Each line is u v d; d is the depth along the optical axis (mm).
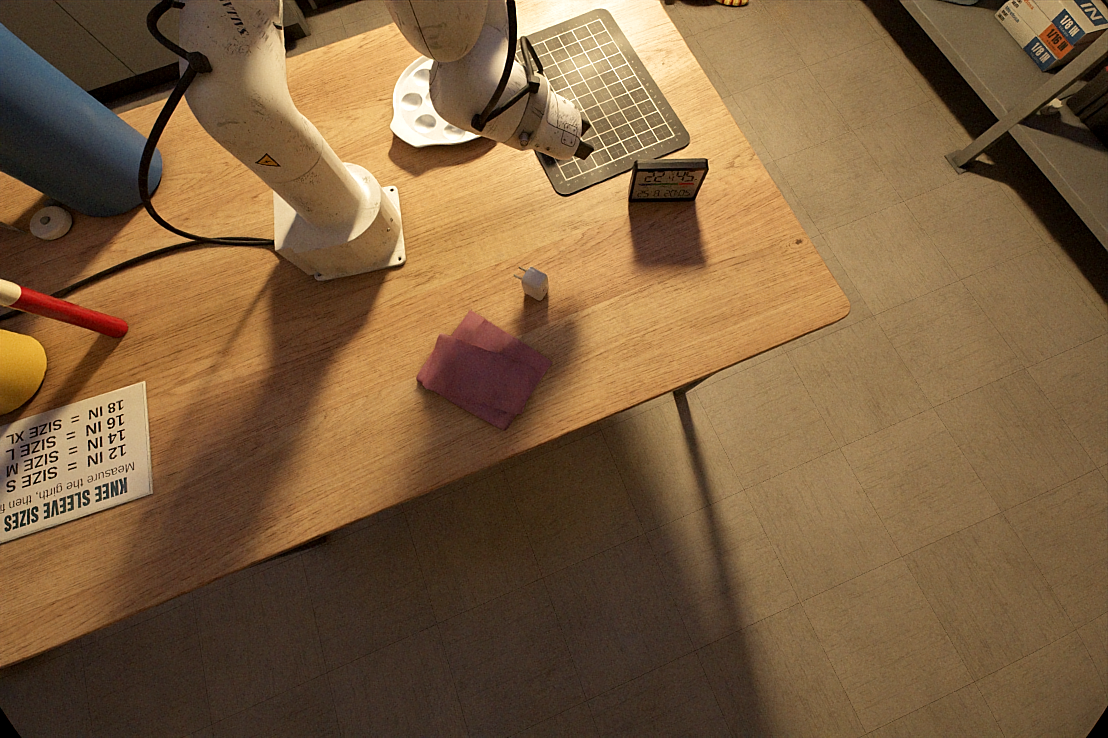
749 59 1632
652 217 629
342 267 604
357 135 685
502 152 667
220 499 550
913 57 1606
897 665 1122
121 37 1473
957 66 1374
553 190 647
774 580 1182
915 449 1255
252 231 648
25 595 529
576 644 1160
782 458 1262
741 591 1178
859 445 1263
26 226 664
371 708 1140
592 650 1155
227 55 372
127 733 1146
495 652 1162
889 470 1243
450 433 561
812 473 1248
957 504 1214
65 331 617
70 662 1194
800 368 1327
